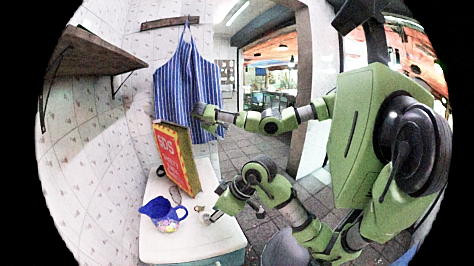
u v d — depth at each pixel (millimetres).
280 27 1957
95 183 229
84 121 210
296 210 240
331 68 1178
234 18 2226
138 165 697
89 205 153
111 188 328
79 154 170
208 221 344
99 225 157
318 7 807
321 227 224
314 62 1042
